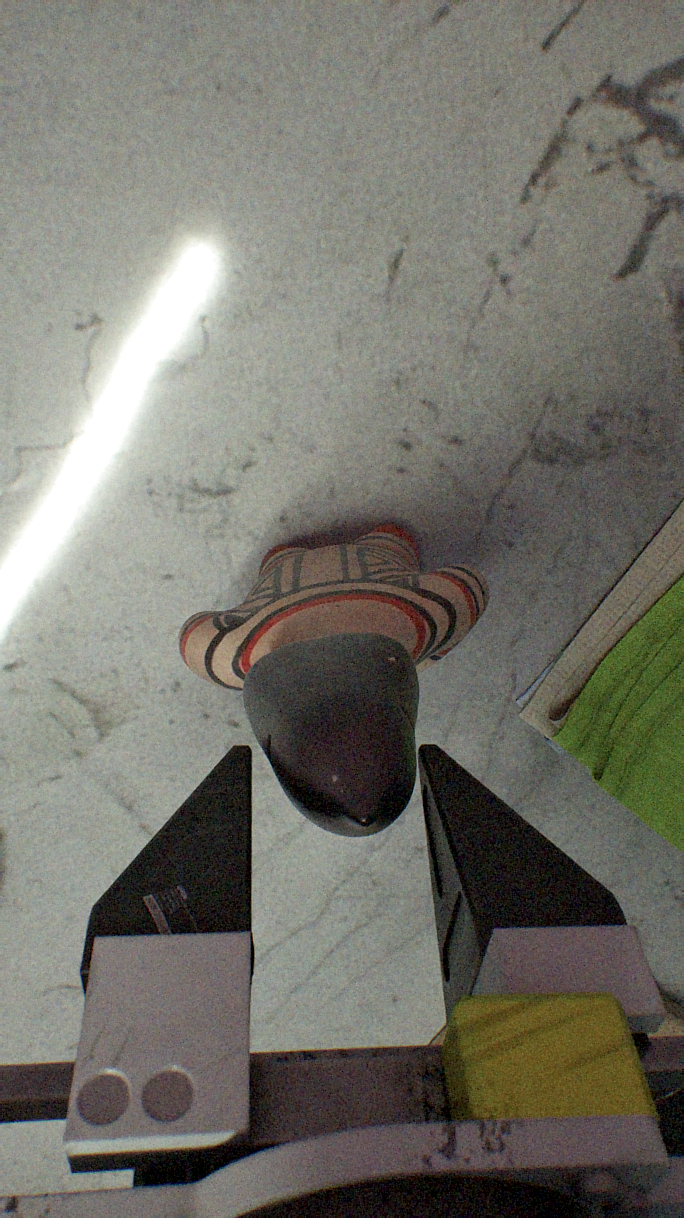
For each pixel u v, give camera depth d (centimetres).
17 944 34.7
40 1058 36.7
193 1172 13.2
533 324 27.4
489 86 25.2
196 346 27.3
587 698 30.1
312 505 29.1
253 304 27.0
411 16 24.6
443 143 25.6
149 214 26.0
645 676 30.3
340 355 27.5
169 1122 11.3
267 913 34.7
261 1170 10.5
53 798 32.6
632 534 29.9
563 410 28.4
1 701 31.2
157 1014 12.3
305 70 24.9
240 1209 10.4
